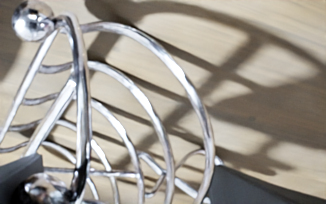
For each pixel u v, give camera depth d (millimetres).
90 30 139
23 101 161
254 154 209
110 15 147
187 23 147
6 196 85
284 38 149
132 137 205
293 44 151
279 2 137
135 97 170
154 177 234
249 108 181
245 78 167
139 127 198
